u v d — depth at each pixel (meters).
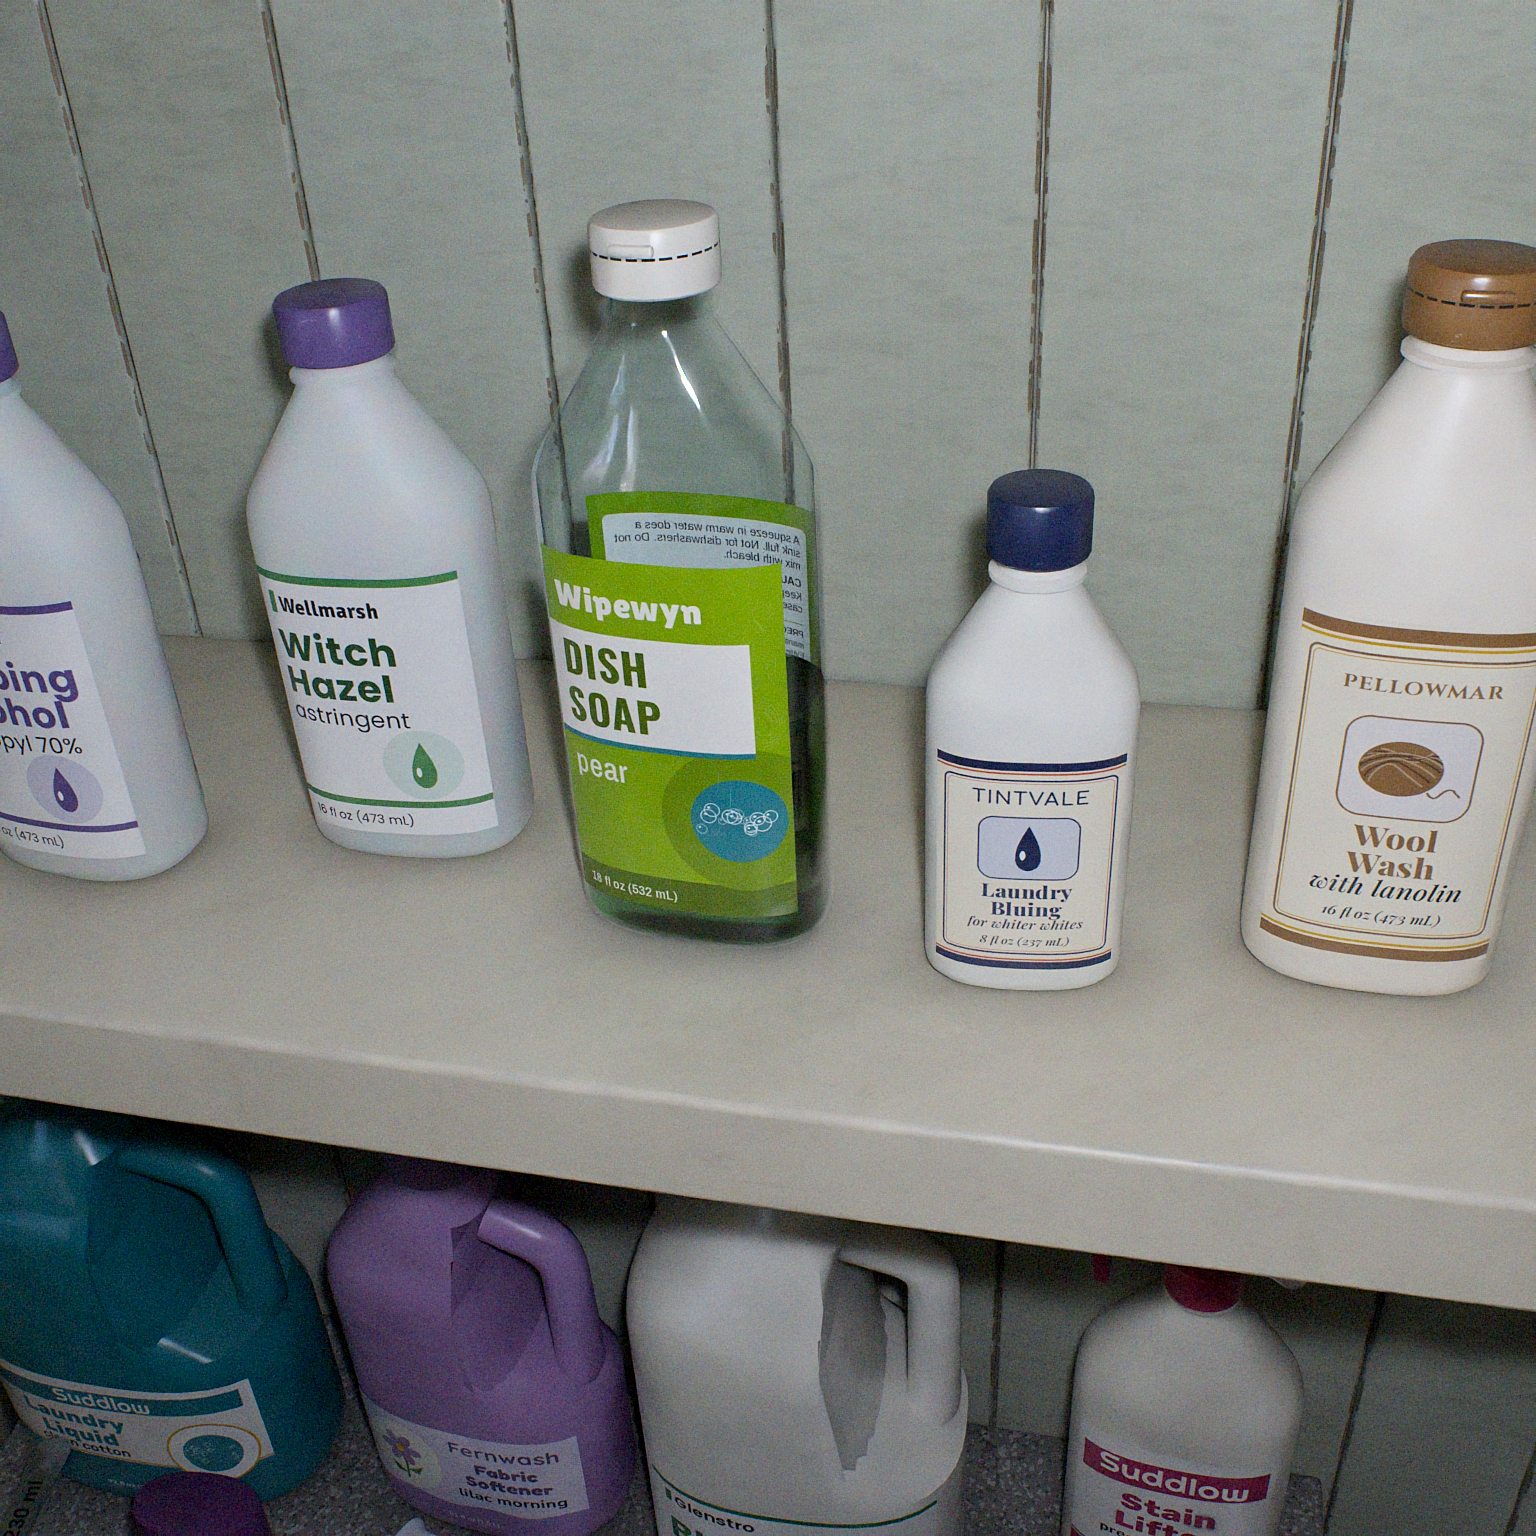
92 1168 0.745
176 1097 0.500
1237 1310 0.674
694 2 0.526
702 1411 0.686
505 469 0.633
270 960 0.512
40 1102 0.731
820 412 0.591
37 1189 0.748
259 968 0.508
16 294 0.641
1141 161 0.520
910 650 0.634
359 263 0.601
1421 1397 0.788
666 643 0.448
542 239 0.580
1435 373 0.386
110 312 0.636
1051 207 0.534
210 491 0.669
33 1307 0.772
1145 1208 0.432
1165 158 0.518
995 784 0.441
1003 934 0.467
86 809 0.532
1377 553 0.401
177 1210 0.806
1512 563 0.393
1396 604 0.406
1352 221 0.515
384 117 0.569
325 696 0.522
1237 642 0.601
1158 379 0.556
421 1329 0.743
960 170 0.535
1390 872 0.445
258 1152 0.892
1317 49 0.491
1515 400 0.383
